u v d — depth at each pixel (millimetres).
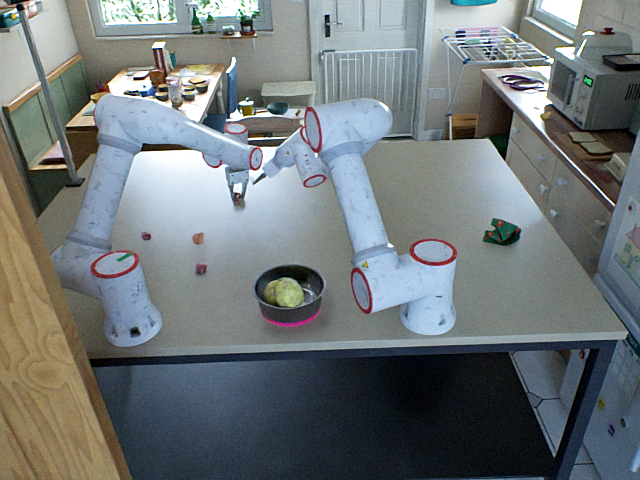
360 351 1421
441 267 1301
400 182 2125
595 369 1473
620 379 1823
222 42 4285
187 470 1856
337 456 1882
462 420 1991
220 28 4271
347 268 1655
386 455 1879
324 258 1704
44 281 673
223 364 2267
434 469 1829
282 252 1740
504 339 1393
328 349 1401
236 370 2236
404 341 1391
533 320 1432
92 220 1398
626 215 1747
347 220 1334
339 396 2104
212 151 1564
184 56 4336
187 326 1456
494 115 3544
